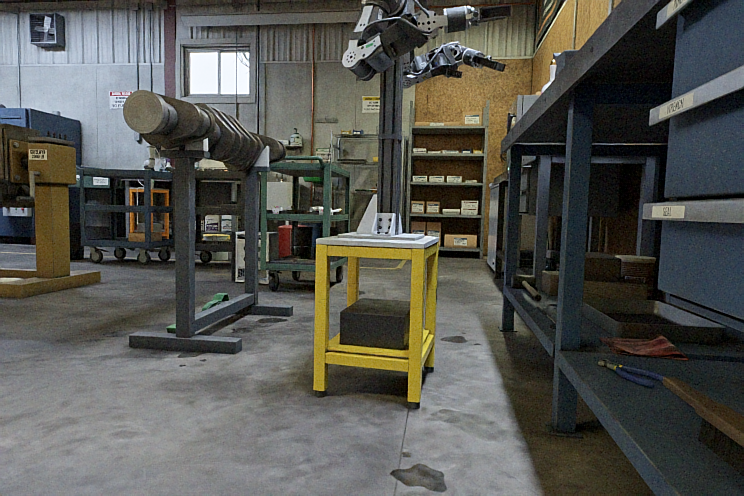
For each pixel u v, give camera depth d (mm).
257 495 967
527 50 6057
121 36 6807
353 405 1416
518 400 1486
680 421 837
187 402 1410
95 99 6910
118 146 6911
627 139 2156
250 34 6541
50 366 1692
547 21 5149
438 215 5890
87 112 6942
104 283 3438
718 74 550
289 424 1283
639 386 1001
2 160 3024
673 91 656
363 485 1010
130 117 1617
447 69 1830
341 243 1418
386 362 1411
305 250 3544
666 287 654
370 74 1373
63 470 1045
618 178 2647
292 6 6437
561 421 1264
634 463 752
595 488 1025
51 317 2401
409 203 5928
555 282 2058
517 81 6083
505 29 6059
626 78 1196
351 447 1168
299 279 3852
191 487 989
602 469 1102
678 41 648
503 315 2350
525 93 6079
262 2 6452
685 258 607
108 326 2251
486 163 5765
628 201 2770
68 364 1716
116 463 1076
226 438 1198
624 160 2366
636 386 1001
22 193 3288
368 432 1248
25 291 2874
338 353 1455
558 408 1263
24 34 7014
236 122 2303
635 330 1359
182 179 1863
